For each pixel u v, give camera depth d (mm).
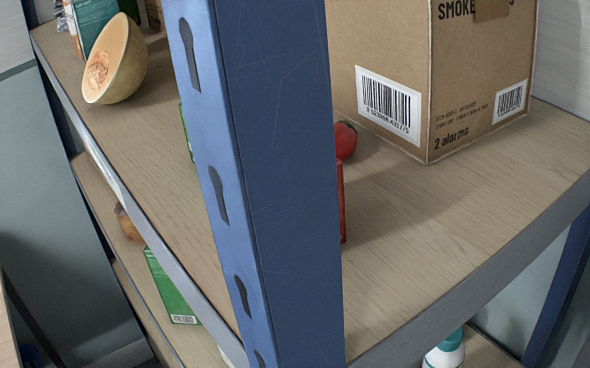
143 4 1026
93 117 529
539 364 589
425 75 343
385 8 348
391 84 381
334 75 447
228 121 132
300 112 145
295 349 199
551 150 384
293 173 154
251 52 126
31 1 1044
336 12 402
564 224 362
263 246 161
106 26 589
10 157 1213
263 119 138
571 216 367
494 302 681
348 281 291
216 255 321
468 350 682
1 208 1253
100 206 1089
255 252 160
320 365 217
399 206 344
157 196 384
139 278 883
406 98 372
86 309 1589
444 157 389
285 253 169
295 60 135
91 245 1500
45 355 1555
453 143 391
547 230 337
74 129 1304
